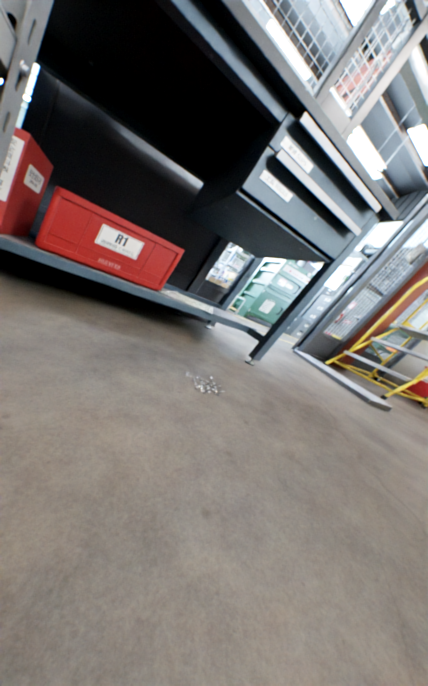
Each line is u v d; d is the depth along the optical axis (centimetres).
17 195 63.7
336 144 58.7
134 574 18.4
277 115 53.7
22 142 55.7
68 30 58.6
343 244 80.4
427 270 201.8
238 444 40.7
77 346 51.0
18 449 24.1
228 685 15.0
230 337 146.3
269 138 56.8
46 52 67.9
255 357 97.5
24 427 26.8
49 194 98.2
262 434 47.4
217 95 58.9
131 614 16.3
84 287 111.2
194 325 134.7
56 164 94.0
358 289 193.9
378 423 93.5
